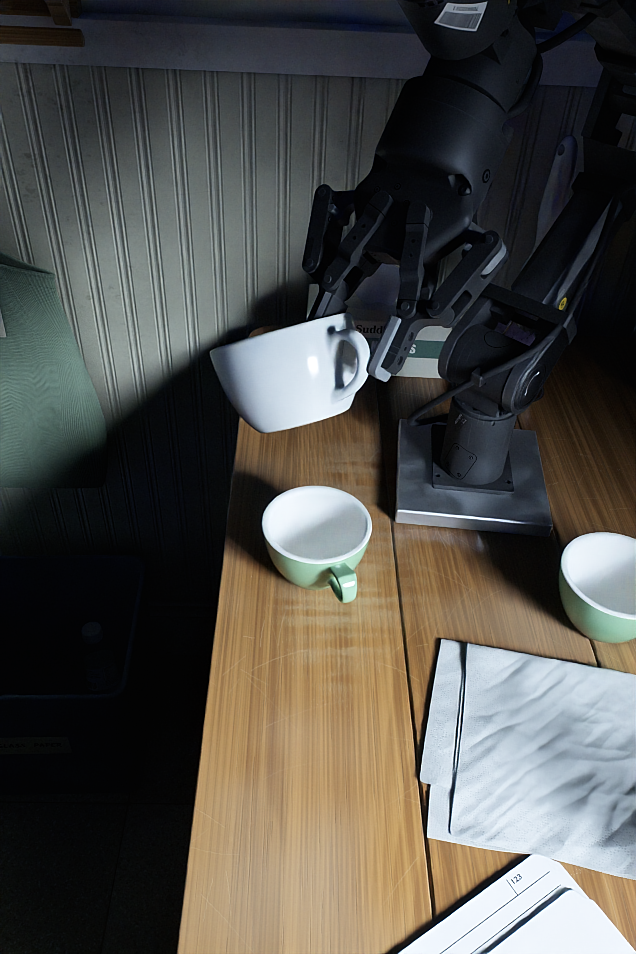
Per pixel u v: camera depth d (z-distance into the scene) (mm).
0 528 1324
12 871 1218
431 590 700
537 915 493
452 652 646
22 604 1382
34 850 1244
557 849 526
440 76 467
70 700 1114
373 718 600
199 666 1517
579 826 538
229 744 579
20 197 953
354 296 950
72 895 1196
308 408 502
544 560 734
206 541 1348
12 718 1148
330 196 508
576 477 827
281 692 614
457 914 493
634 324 1076
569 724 597
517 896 503
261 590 692
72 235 985
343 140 912
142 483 1260
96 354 1100
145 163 928
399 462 804
